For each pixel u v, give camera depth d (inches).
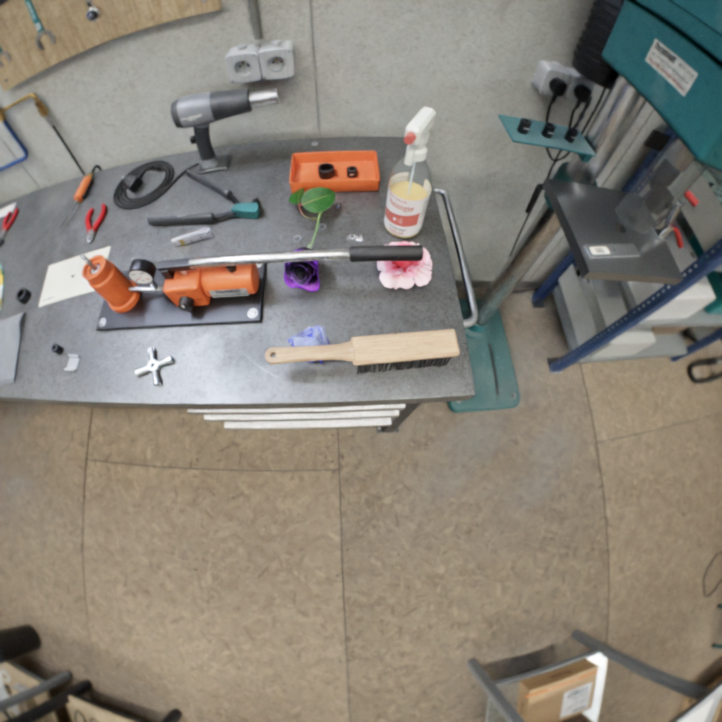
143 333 23.47
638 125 27.96
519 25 20.70
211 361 22.66
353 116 31.38
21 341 23.18
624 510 47.99
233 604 43.64
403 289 24.84
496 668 38.68
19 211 29.96
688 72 10.12
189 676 37.66
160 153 33.01
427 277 24.76
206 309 23.76
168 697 35.28
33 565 42.30
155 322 23.38
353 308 24.22
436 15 20.97
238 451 53.26
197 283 21.72
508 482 51.20
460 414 55.73
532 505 49.56
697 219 25.21
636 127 28.30
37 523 45.83
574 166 25.97
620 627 38.95
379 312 24.11
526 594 43.73
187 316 23.55
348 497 50.72
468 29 21.92
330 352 20.27
